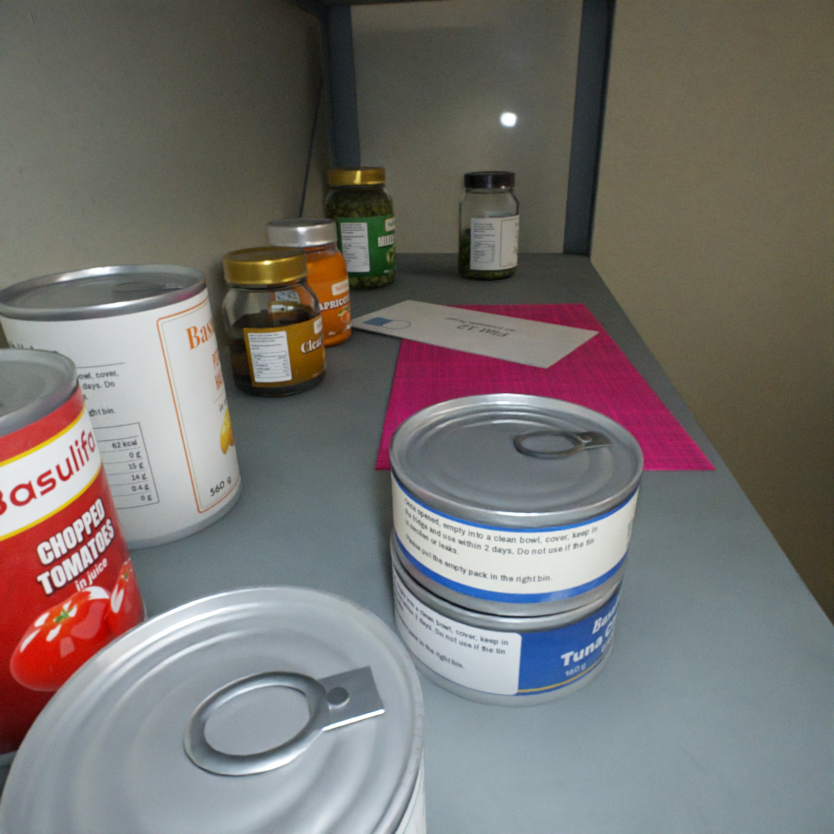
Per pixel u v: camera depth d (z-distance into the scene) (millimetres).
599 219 913
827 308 928
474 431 220
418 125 888
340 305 522
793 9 774
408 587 201
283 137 722
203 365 271
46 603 172
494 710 196
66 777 98
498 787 173
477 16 820
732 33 793
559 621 183
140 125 436
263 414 408
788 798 169
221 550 275
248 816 92
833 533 1097
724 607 236
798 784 172
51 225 353
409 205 939
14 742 180
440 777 176
